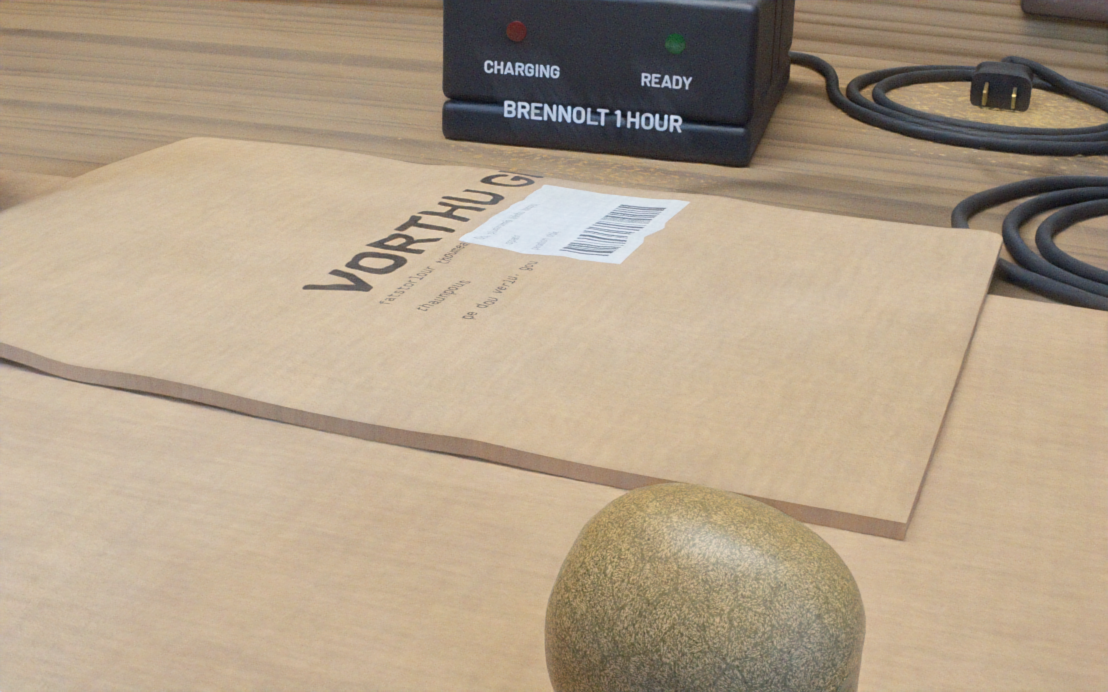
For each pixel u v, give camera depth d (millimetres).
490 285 448
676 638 228
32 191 536
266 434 368
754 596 227
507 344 409
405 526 330
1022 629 298
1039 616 303
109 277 443
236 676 278
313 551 319
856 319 434
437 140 628
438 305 433
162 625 292
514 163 601
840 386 392
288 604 301
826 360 407
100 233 478
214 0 899
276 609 299
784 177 595
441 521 333
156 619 294
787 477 346
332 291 439
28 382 391
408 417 368
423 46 791
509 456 355
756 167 606
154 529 325
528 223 501
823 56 799
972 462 364
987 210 566
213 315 420
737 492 339
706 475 346
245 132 634
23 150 605
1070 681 282
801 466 351
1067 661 288
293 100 683
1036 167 623
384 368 393
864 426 371
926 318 436
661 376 394
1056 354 426
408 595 305
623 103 605
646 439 361
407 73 735
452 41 612
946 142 648
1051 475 359
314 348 402
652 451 356
